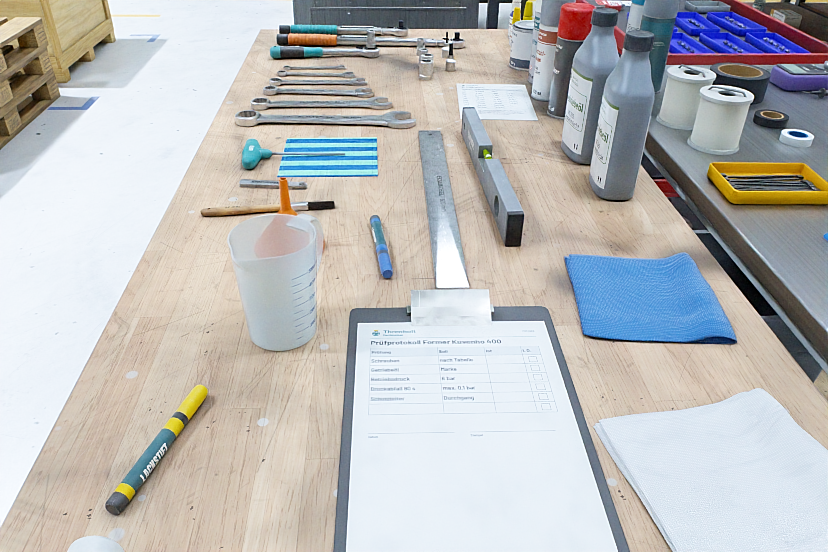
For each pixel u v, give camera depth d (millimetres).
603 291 815
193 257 878
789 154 1131
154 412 648
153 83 4155
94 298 2294
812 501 562
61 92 3997
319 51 1609
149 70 4367
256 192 1033
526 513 555
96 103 3852
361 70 1545
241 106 1341
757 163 1047
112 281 2379
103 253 2531
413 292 779
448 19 2405
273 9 5815
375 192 1039
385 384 679
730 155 1124
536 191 1049
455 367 702
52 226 2692
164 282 830
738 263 986
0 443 1759
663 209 1006
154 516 552
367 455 603
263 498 568
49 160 3206
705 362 720
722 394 680
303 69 1546
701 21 2088
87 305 2260
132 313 777
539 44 1344
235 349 727
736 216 949
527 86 1467
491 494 570
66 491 571
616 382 692
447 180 1063
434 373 694
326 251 895
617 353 730
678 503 560
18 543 530
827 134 1207
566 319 779
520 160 1145
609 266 860
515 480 582
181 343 734
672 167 1113
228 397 667
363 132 1238
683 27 2020
